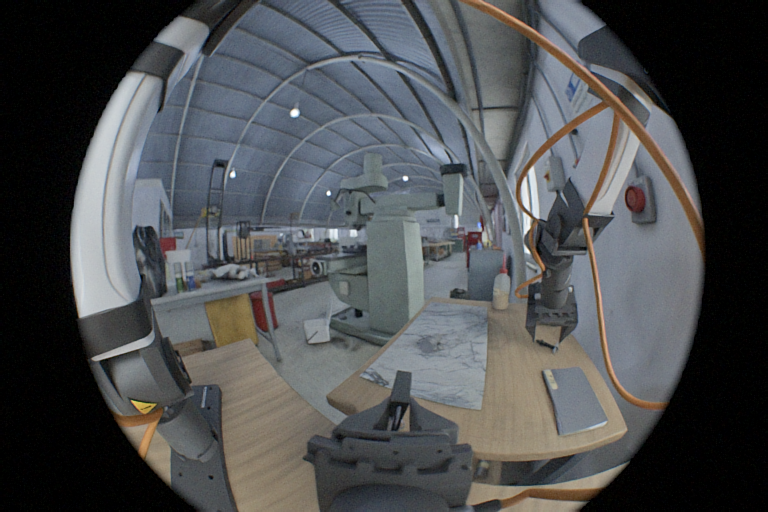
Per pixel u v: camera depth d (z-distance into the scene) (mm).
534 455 69
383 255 1662
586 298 425
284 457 78
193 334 1206
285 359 1299
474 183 3273
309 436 113
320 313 2428
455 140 2767
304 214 10269
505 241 3028
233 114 3148
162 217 2103
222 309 1114
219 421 81
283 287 3349
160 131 1455
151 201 1394
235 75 1813
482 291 2383
